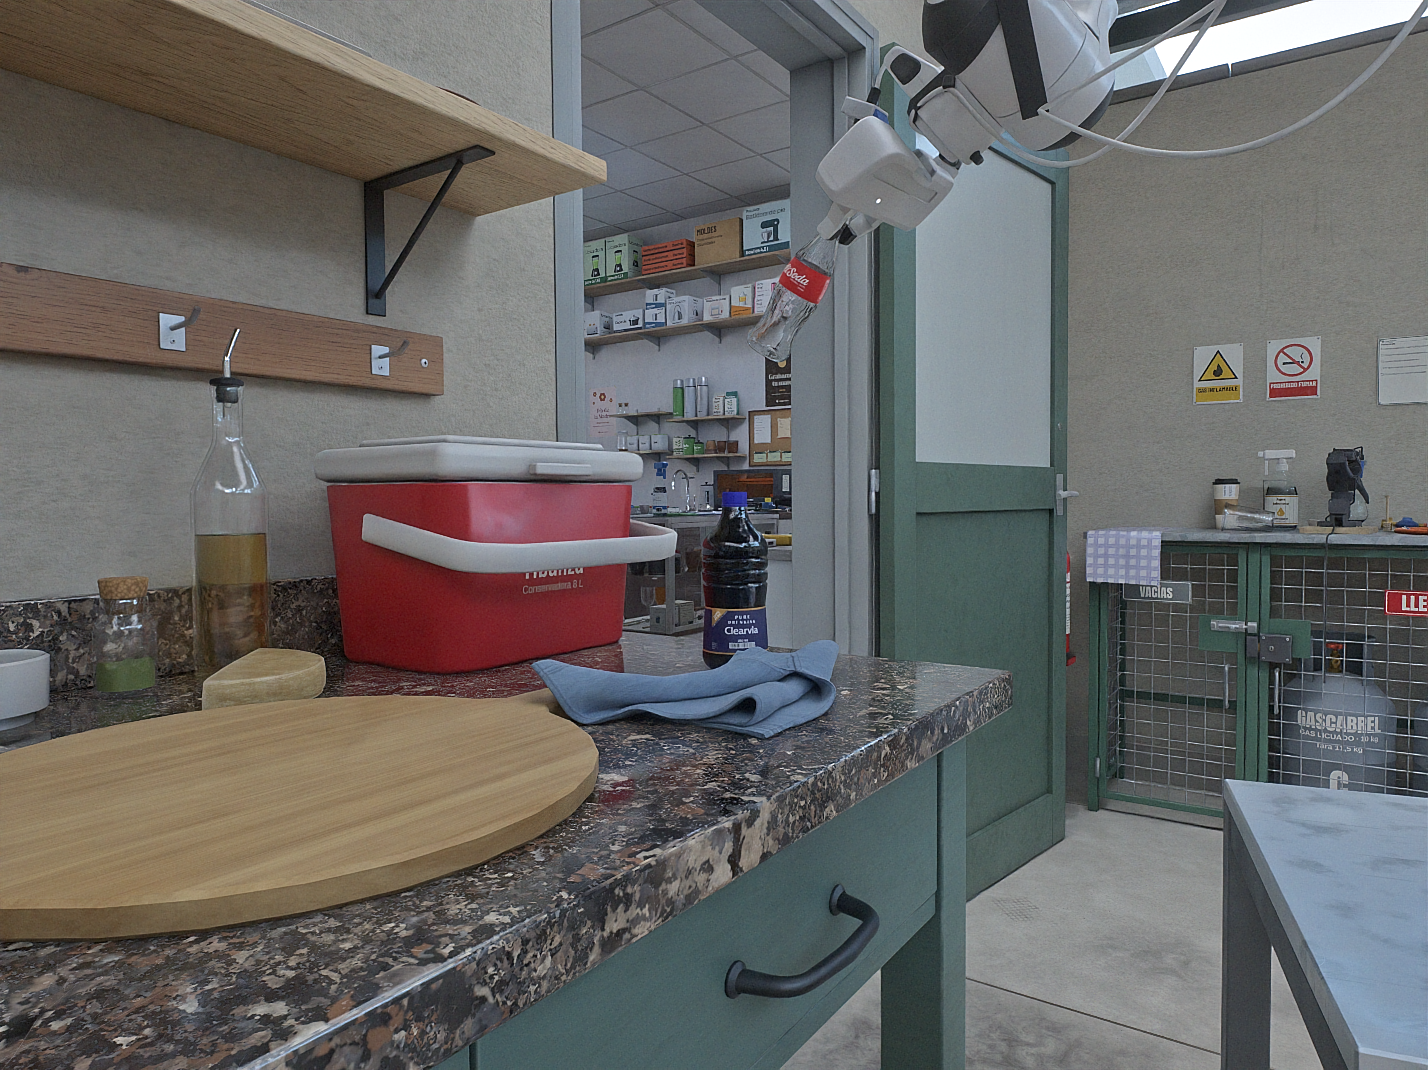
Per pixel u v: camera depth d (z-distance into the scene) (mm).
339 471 889
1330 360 2984
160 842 390
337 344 985
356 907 363
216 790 460
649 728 640
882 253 2071
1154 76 4918
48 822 416
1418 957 445
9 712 645
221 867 363
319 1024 282
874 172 872
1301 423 3035
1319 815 641
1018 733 2570
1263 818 636
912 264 2103
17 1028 281
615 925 390
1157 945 2120
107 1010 291
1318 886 526
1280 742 2848
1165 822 2913
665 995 484
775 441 6947
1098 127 3363
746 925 548
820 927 624
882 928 707
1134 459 3330
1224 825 721
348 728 582
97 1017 287
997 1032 1782
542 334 1261
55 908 333
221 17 684
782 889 582
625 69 4783
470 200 1096
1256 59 3057
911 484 2117
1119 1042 1747
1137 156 3292
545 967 357
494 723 592
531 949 350
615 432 7866
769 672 696
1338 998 409
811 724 648
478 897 371
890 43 2040
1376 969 434
